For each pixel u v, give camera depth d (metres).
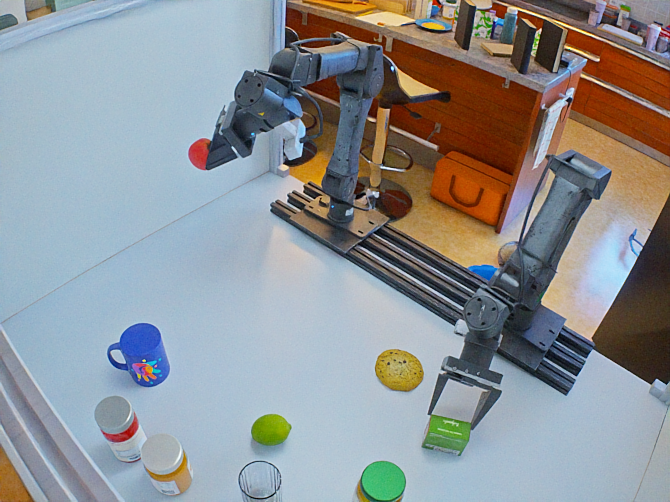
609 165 3.469
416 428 0.911
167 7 0.982
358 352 1.040
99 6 0.832
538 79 2.161
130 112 1.050
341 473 0.835
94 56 0.910
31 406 0.228
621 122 3.682
